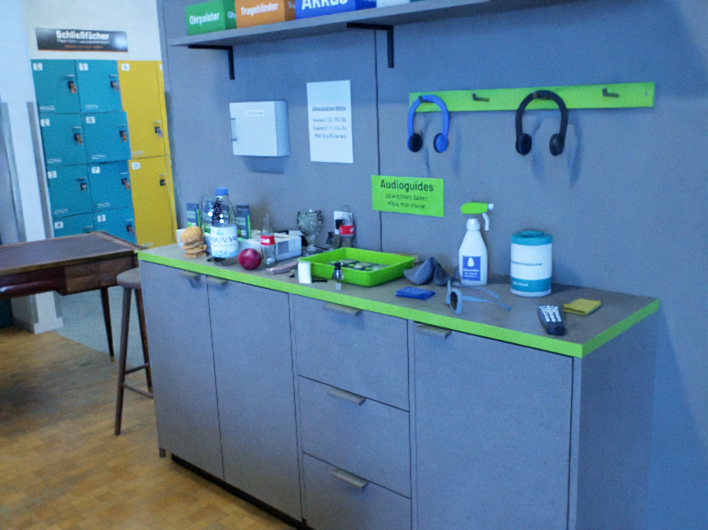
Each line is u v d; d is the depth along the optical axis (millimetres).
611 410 1723
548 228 2048
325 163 2605
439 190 2275
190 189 3213
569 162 1967
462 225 2248
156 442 3151
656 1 1735
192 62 3025
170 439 2862
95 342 4532
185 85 3089
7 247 3701
